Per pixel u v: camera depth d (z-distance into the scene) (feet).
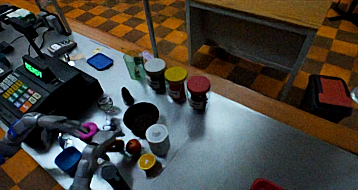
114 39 5.604
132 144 3.053
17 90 3.439
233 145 3.168
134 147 3.024
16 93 3.409
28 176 6.270
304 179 2.783
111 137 2.804
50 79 3.433
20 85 3.485
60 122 2.643
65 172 3.044
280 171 2.871
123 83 4.200
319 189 2.691
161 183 2.859
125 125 3.323
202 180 2.853
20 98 3.336
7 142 2.710
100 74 4.421
